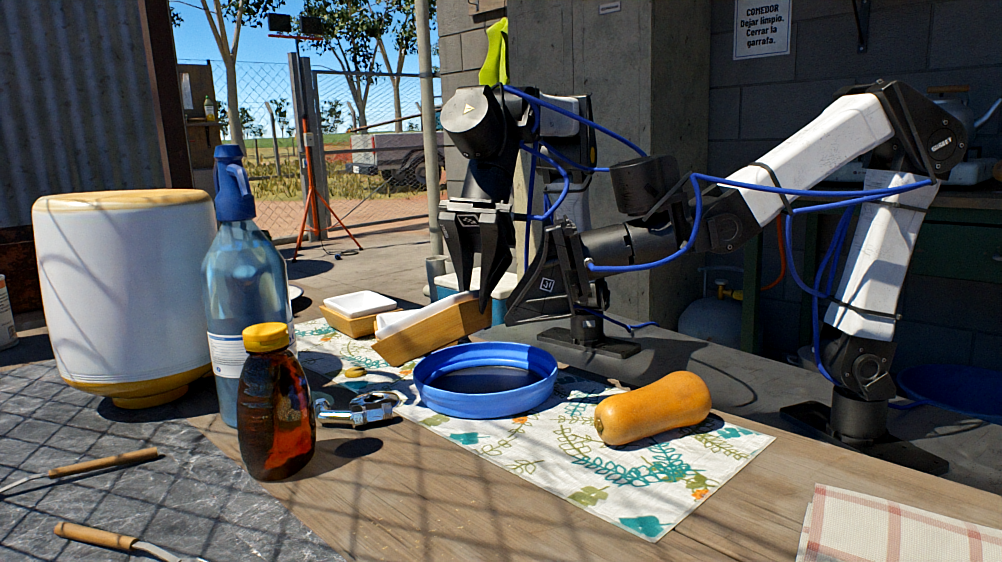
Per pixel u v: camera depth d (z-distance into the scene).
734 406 0.914
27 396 0.833
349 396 0.795
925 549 0.430
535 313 0.697
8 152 2.403
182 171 1.920
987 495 0.531
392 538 0.510
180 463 0.641
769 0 2.218
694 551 0.479
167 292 0.722
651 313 2.363
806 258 2.238
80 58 2.525
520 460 0.620
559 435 0.668
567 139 1.001
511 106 0.759
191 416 0.755
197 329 0.759
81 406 0.794
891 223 0.716
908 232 0.721
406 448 0.657
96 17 2.544
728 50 2.361
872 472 0.575
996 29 1.787
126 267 0.694
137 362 0.717
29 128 2.438
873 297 0.733
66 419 0.757
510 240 0.751
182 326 0.741
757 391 0.961
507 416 0.718
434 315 0.688
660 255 0.697
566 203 1.041
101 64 2.576
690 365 1.077
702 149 2.462
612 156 2.341
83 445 0.688
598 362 1.109
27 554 0.504
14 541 0.521
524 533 0.509
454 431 0.688
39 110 2.448
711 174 2.500
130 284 0.698
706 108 2.444
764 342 2.467
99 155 2.614
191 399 0.805
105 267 0.687
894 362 2.140
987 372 1.854
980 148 1.701
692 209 0.719
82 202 0.678
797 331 2.365
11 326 1.053
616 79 2.267
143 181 2.742
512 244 0.750
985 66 1.823
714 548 0.484
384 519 0.536
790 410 0.877
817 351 0.778
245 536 0.518
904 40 1.954
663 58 2.199
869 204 0.739
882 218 0.718
